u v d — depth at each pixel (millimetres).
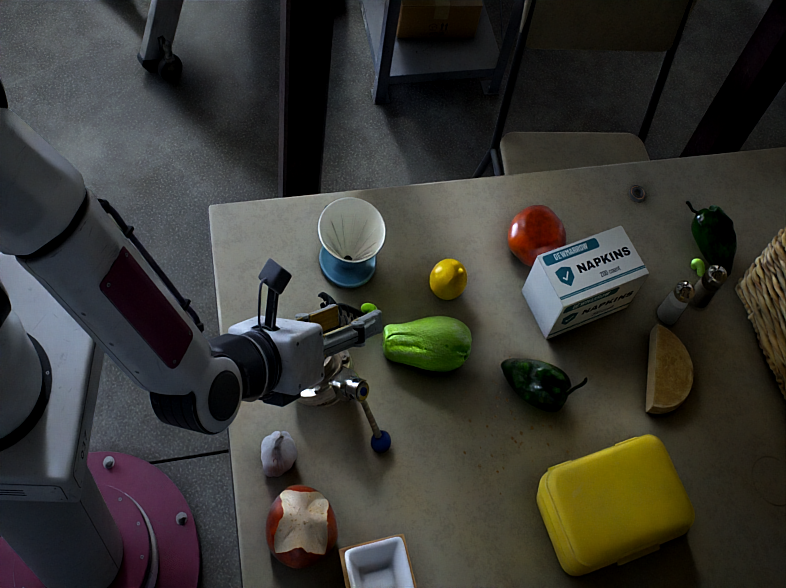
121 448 1966
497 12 2819
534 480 1255
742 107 2164
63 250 635
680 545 1234
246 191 2353
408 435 1265
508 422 1294
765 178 1597
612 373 1357
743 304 1452
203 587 1841
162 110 2454
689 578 1212
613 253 1345
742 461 1310
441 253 1428
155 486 1886
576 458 1279
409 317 1362
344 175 2420
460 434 1276
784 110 2759
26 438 1053
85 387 1099
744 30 2923
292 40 1670
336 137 2483
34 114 2393
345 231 1374
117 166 2342
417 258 1418
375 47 2537
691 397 1353
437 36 2578
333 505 1201
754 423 1344
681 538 1239
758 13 2975
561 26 1771
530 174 1533
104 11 2612
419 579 1166
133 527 1746
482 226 1465
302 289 1363
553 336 1374
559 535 1166
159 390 751
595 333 1389
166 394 761
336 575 1155
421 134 2527
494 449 1271
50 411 1073
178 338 738
